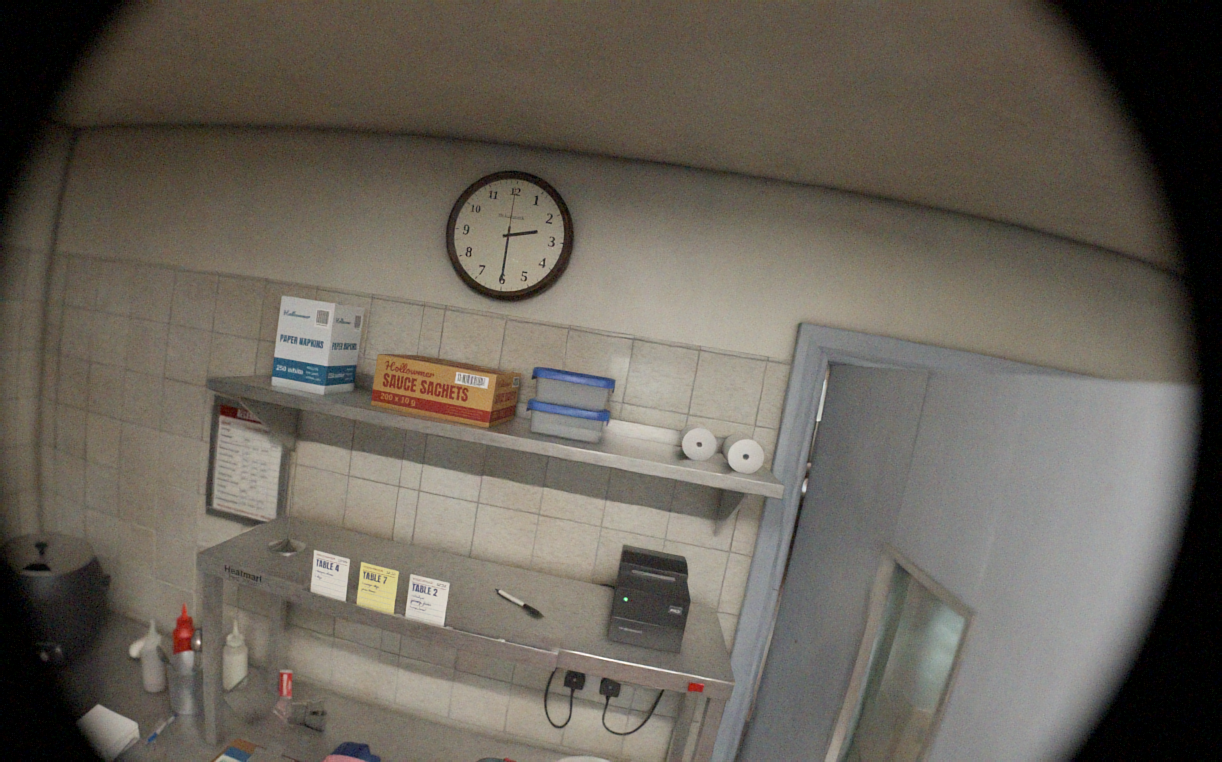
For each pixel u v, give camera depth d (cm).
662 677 92.9
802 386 117.2
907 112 76.1
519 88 92.7
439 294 127.1
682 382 122.0
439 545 131.0
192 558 139.9
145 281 136.5
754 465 101.8
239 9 72.7
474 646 95.2
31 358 139.1
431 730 130.5
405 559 120.0
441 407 106.3
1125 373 110.0
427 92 99.3
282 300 110.9
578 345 124.2
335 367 114.6
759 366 119.9
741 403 120.8
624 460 99.4
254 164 130.6
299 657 137.9
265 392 106.8
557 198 118.3
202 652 115.5
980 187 96.2
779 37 64.8
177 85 104.6
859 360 116.1
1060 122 65.9
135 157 134.9
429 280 127.2
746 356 120.1
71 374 141.7
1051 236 110.5
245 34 80.9
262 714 119.3
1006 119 70.1
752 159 107.8
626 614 99.6
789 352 119.0
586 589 120.6
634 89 86.7
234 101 113.1
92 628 118.9
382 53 85.1
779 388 119.7
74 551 121.9
